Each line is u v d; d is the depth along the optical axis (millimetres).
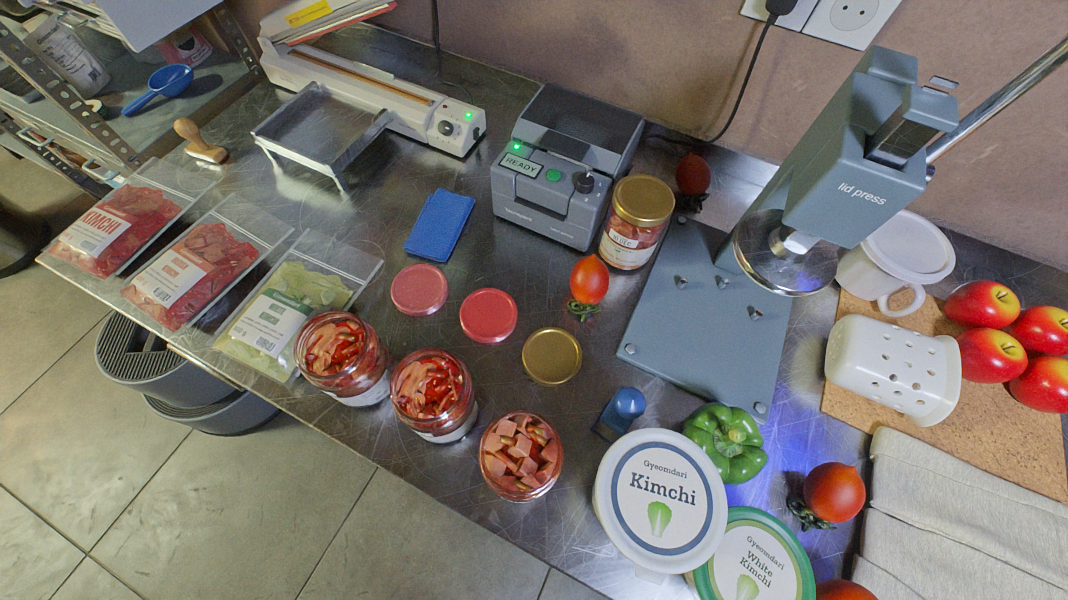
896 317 615
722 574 389
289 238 642
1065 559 456
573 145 579
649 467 373
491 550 1186
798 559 398
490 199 696
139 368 989
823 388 560
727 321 590
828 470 454
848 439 529
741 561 395
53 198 1723
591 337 583
